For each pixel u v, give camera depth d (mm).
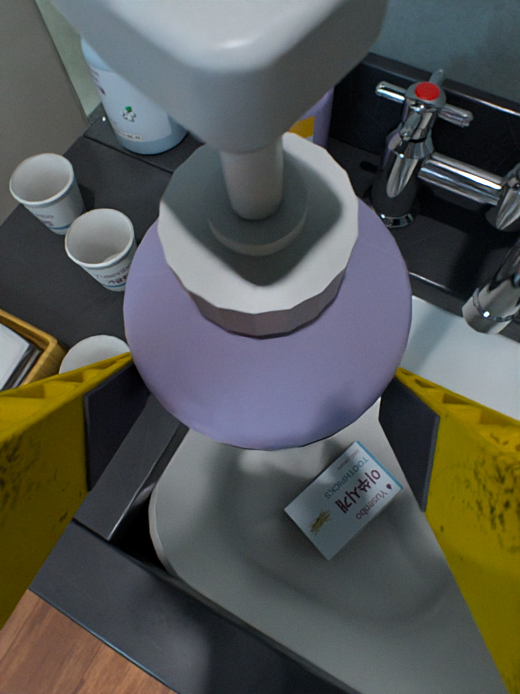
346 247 77
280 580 449
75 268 419
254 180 61
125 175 456
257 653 304
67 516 89
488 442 76
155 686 1003
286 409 105
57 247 428
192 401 109
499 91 358
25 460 72
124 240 401
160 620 313
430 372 491
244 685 297
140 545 517
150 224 433
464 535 79
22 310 405
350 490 431
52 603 319
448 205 430
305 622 384
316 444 504
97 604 318
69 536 335
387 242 115
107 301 405
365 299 102
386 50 376
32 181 411
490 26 322
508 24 316
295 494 485
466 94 360
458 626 405
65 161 397
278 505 482
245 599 371
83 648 1035
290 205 72
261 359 96
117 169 459
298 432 110
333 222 77
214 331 95
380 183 390
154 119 424
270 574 451
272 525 475
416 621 437
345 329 99
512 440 84
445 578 451
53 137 544
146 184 451
